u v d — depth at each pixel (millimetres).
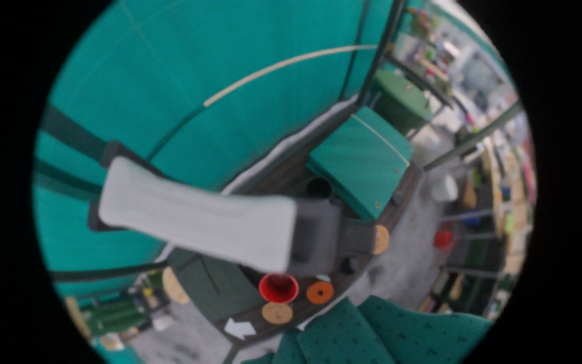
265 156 1227
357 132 434
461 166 1090
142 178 70
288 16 291
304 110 1044
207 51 280
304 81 743
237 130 740
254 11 229
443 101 390
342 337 185
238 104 594
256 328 321
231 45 322
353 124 446
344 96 1322
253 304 333
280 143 1332
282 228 99
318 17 330
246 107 654
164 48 168
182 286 375
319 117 1346
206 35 224
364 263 378
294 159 509
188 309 847
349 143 422
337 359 123
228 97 518
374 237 141
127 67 124
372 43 659
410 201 423
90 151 145
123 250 509
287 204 105
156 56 169
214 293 339
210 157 777
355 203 399
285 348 228
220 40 276
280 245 95
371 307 247
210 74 368
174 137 485
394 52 463
